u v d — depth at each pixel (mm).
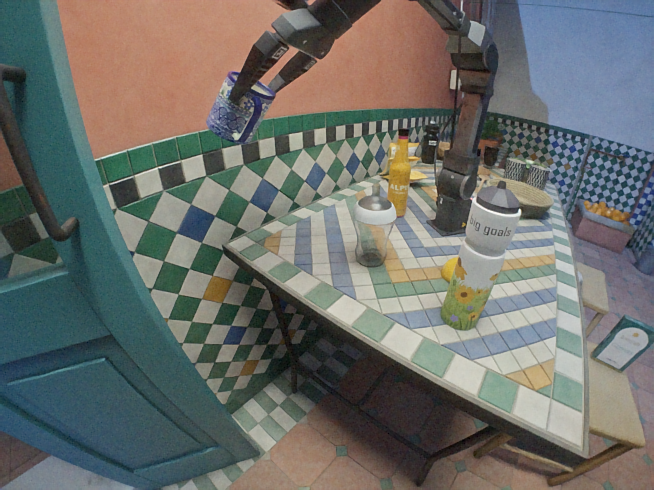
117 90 320
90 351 290
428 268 481
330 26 266
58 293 228
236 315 725
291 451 747
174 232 500
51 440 296
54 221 169
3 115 111
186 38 369
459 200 541
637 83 1353
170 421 439
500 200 253
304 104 660
